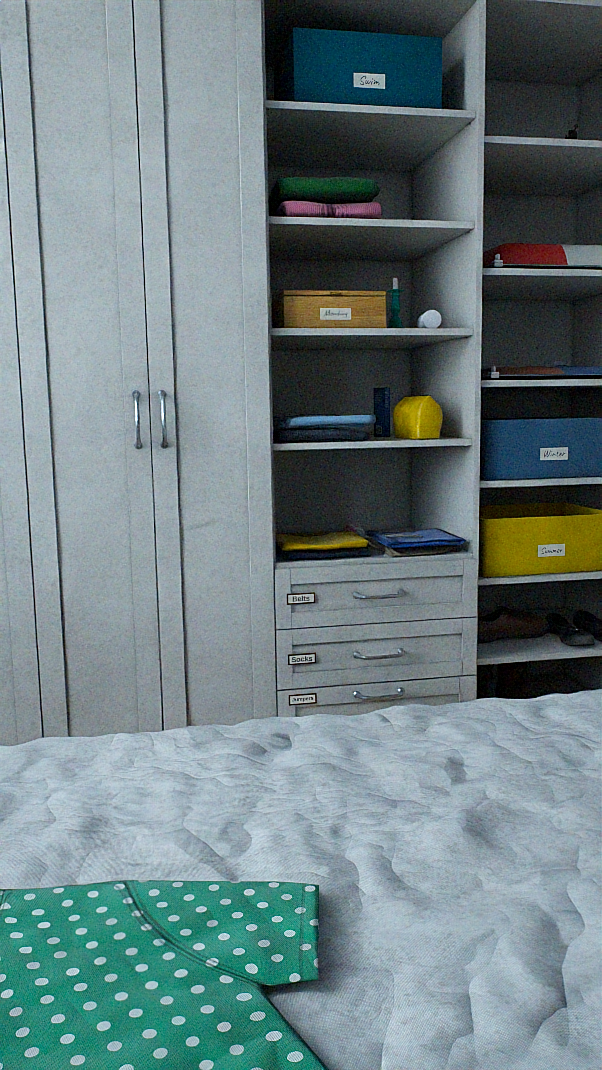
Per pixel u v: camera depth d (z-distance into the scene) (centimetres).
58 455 220.7
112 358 219.9
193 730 132.2
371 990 73.8
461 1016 69.8
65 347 217.3
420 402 243.8
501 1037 67.9
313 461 290.7
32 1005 70.3
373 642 244.3
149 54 210.8
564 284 260.6
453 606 246.7
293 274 280.8
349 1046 67.9
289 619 237.8
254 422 228.3
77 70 208.9
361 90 228.5
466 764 119.7
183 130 215.5
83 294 216.4
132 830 102.2
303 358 285.2
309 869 91.7
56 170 211.2
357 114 227.4
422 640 247.1
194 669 235.4
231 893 86.0
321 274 282.5
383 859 94.7
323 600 239.7
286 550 239.3
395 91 230.3
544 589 313.9
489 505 284.8
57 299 215.4
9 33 204.3
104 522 225.2
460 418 252.1
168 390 222.9
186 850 97.3
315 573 237.4
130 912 83.1
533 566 255.2
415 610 244.6
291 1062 63.8
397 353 291.1
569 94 290.0
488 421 246.2
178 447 226.2
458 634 249.0
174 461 225.7
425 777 115.8
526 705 141.2
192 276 220.8
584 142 238.5
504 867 93.7
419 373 285.1
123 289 217.3
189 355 223.5
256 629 236.4
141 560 227.7
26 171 209.2
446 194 254.9
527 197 292.2
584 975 75.5
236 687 238.4
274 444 233.6
